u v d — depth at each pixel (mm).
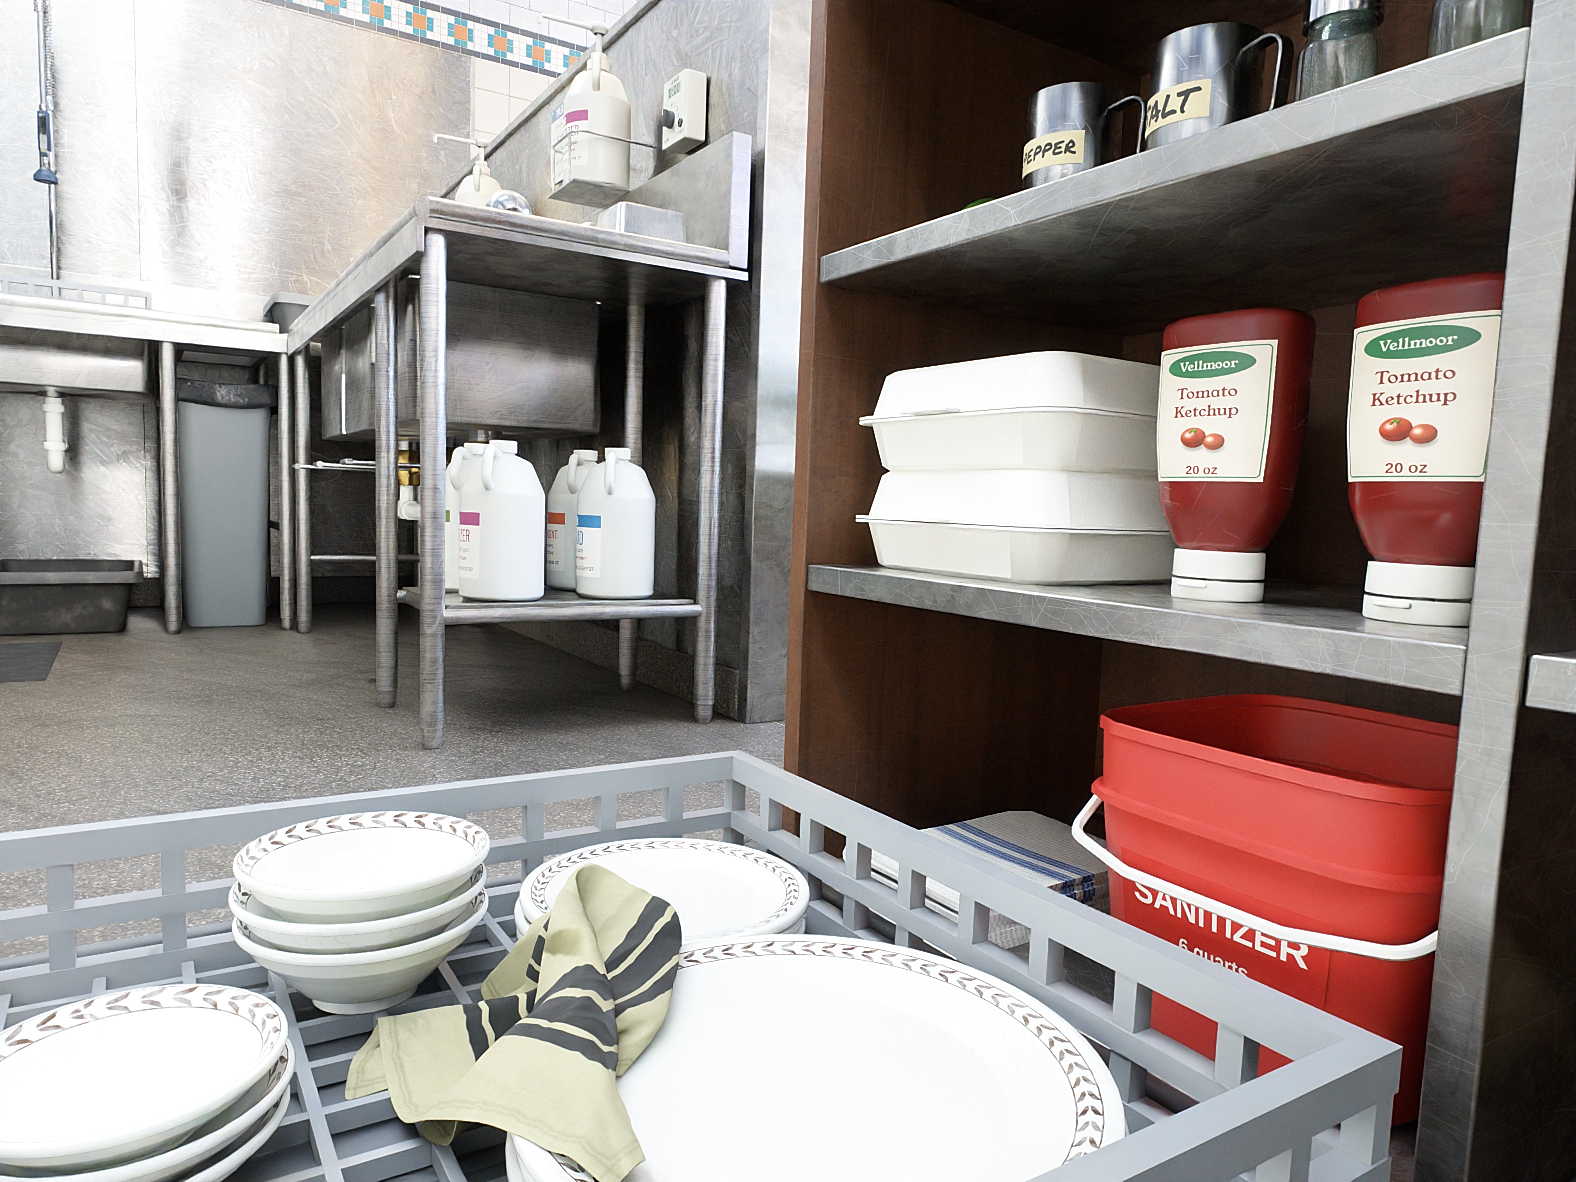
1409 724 667
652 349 2315
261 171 3543
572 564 2031
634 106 2369
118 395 3015
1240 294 815
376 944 516
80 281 3265
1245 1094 348
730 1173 380
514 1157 398
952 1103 430
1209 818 563
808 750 875
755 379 1930
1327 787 505
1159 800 590
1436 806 488
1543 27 402
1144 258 712
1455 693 436
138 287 3348
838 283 827
